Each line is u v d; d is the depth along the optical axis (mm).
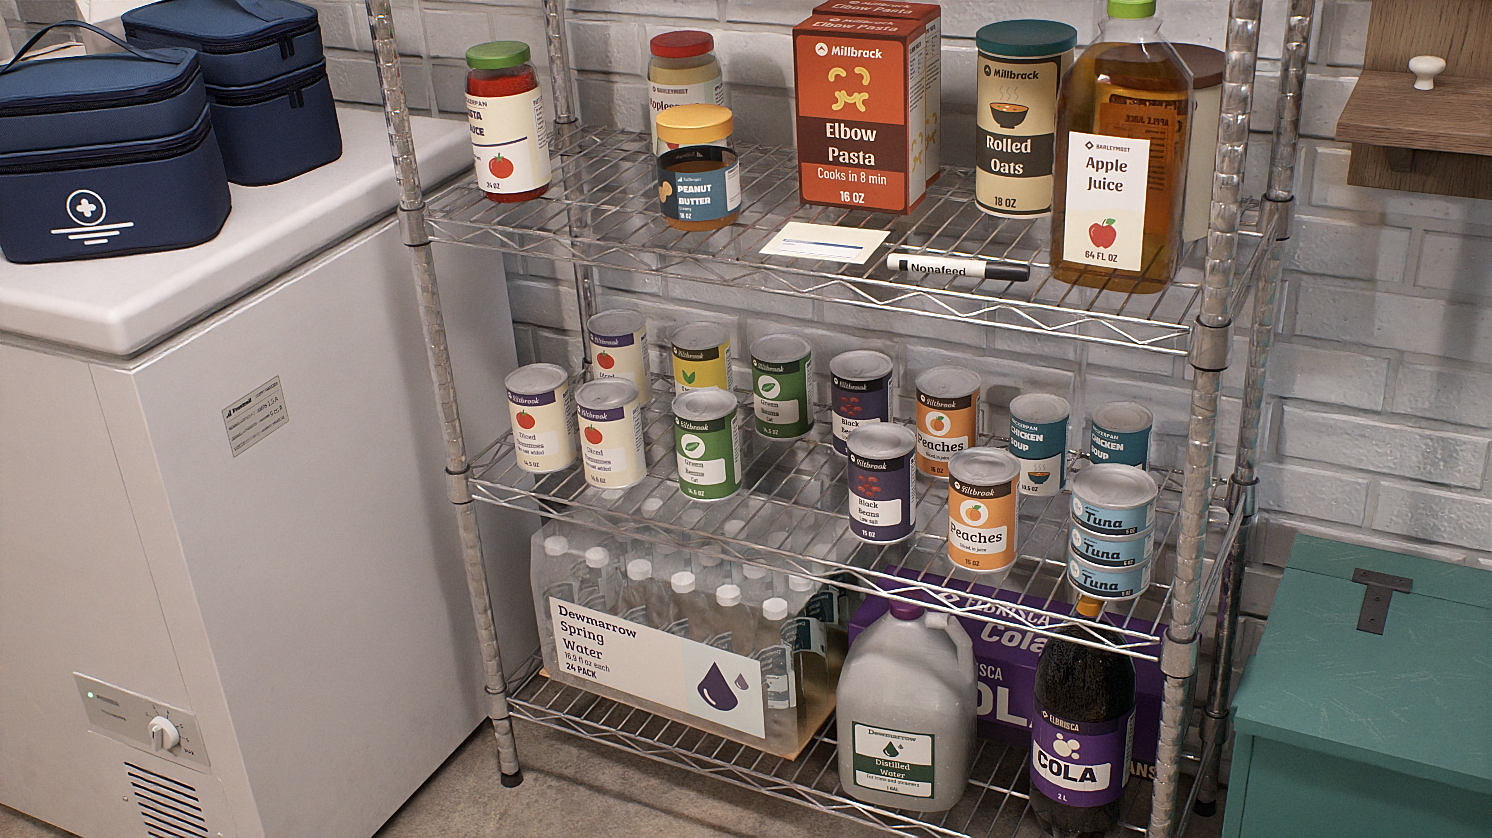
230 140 1729
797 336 1871
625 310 1969
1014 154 1526
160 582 1639
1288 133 1514
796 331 1975
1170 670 1488
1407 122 1331
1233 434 1759
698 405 1730
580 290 2030
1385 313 1613
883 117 1540
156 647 1705
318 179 1764
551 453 1824
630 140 1900
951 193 1637
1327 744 1438
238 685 1705
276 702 1768
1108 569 1525
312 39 1740
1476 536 1681
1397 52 1452
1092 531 1513
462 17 1986
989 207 1570
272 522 1709
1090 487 1528
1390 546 1734
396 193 1800
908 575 1969
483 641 1965
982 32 1518
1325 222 1598
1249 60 1194
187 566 1603
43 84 1510
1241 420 1686
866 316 1915
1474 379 1602
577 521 1791
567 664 1998
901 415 1960
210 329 1574
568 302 2131
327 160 1805
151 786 1857
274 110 1725
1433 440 1653
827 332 1955
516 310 2183
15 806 2065
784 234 1554
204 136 1614
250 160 1736
